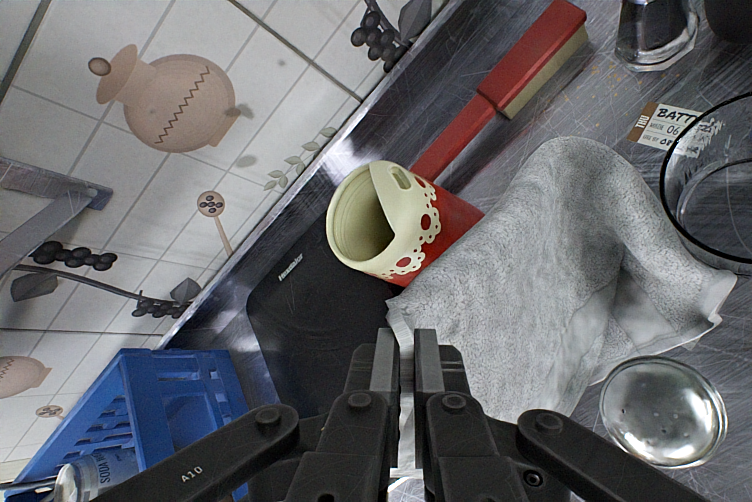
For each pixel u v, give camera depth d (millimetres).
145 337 531
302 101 385
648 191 223
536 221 203
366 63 387
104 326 482
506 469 68
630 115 313
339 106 409
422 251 276
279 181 444
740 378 252
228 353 507
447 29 359
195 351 478
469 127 353
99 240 394
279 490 85
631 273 286
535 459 81
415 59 366
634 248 225
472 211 326
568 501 85
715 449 182
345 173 430
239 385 486
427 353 116
